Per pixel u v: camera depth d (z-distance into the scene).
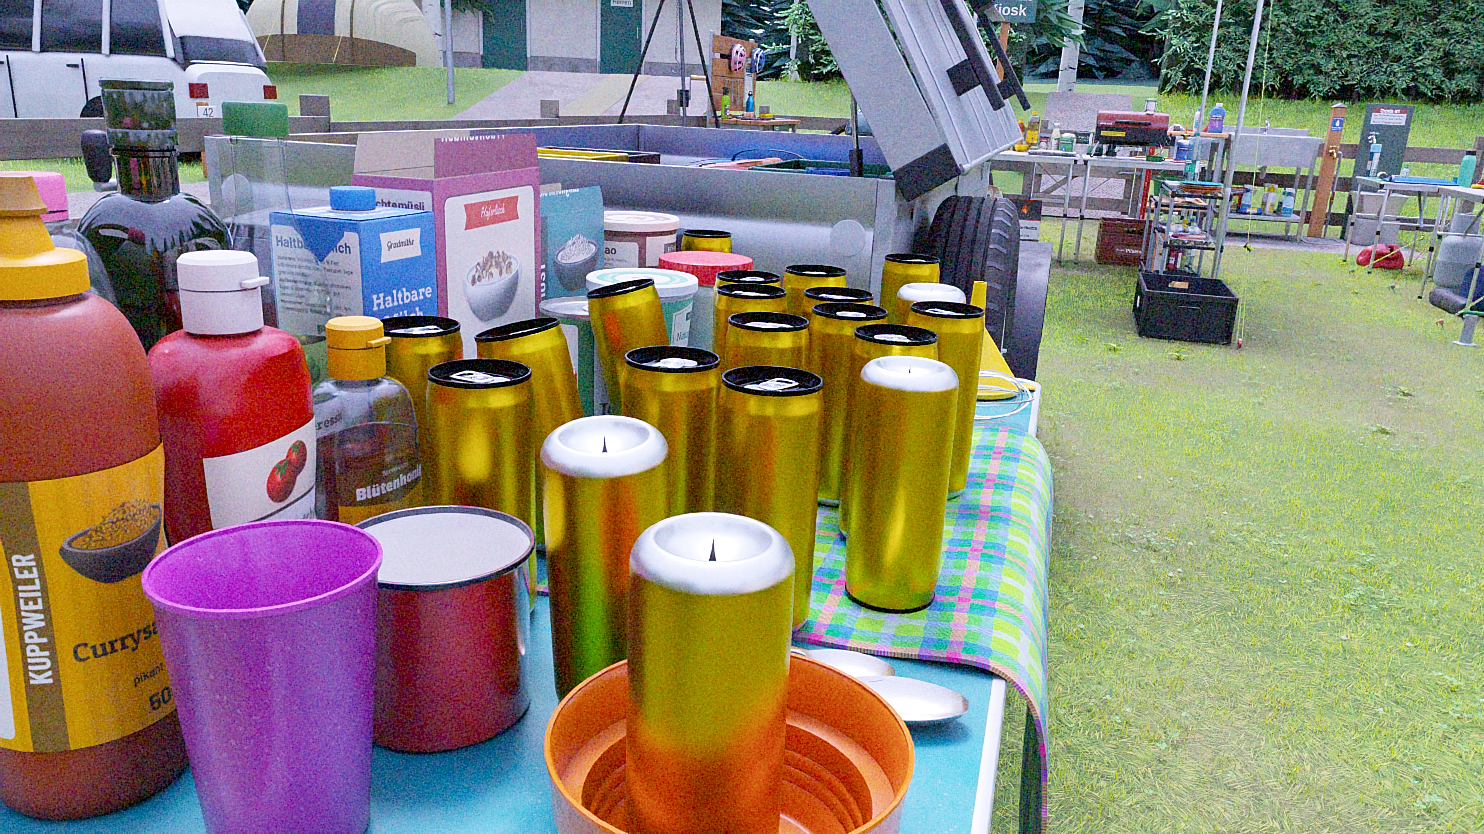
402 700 0.441
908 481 0.561
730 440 0.521
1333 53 13.305
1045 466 0.870
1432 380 4.364
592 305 0.761
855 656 0.531
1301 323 5.479
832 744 0.406
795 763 0.416
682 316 0.905
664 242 1.050
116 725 0.395
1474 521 2.822
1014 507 0.741
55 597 0.375
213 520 0.450
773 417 0.509
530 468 0.540
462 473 0.520
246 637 0.338
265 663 0.343
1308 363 4.580
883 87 1.540
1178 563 2.475
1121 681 1.950
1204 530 2.679
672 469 0.555
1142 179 9.821
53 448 0.360
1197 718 1.841
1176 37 13.614
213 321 0.448
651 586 0.321
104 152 1.214
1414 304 6.217
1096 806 1.596
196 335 0.454
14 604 0.373
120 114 0.496
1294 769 1.704
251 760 0.355
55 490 0.363
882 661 0.524
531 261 0.861
